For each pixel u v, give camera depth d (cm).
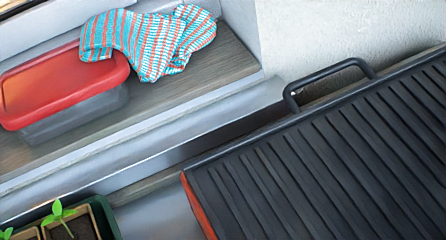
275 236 44.1
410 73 55.5
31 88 54.8
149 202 59.2
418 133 49.2
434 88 53.4
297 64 63.8
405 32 68.8
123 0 62.3
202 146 59.8
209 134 59.0
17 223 54.9
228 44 63.7
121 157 58.0
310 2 57.9
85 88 52.9
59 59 57.6
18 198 56.1
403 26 67.8
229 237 45.1
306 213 45.5
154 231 56.4
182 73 61.2
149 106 58.2
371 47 67.8
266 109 60.3
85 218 52.6
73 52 58.0
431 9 68.0
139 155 57.8
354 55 67.3
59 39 61.9
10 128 52.0
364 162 48.0
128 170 57.1
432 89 52.9
